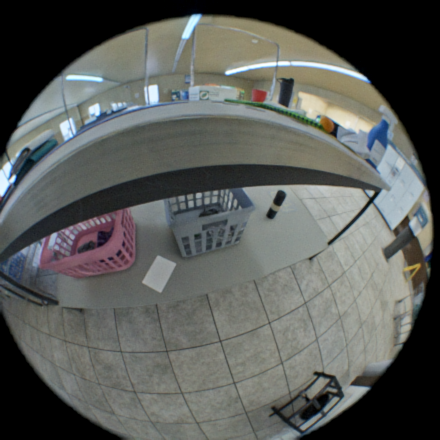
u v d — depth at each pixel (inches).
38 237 3.27
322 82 44.79
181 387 17.27
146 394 14.29
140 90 146.28
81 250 24.12
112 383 13.71
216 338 25.39
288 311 28.52
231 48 37.16
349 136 5.85
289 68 50.78
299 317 27.27
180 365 20.99
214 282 23.76
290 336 24.59
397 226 44.68
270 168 4.78
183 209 31.76
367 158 6.90
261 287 32.47
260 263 26.02
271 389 16.02
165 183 4.30
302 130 2.13
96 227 27.71
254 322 27.48
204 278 24.11
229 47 35.48
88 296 19.50
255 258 26.61
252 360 21.90
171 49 35.32
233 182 5.05
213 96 14.34
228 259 26.35
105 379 13.79
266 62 55.31
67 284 19.68
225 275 24.55
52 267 12.47
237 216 19.72
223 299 30.76
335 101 59.59
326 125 7.72
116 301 20.16
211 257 26.47
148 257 25.79
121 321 25.36
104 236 26.49
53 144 9.54
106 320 24.62
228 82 172.49
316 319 26.22
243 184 5.25
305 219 33.54
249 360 21.95
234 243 27.46
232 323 27.47
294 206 36.08
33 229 2.77
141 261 25.21
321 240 29.70
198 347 23.98
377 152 5.12
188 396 15.71
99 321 23.96
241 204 23.14
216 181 4.82
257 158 2.63
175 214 31.69
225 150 2.34
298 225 32.08
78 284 20.40
